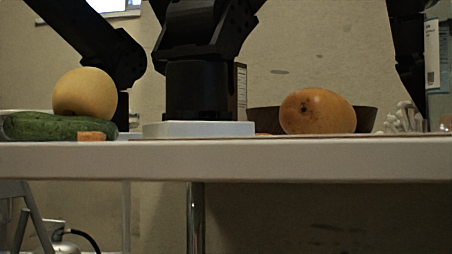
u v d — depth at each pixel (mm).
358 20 1562
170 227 1666
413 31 1137
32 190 4285
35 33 4325
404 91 1528
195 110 720
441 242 1492
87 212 4173
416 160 420
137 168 470
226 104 742
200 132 704
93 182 4170
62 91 950
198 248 1549
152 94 1693
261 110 1307
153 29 1700
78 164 483
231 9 743
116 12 4150
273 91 1610
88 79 954
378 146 426
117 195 4123
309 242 1572
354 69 1560
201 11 738
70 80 953
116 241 4113
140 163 470
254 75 1624
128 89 4131
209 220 1640
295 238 1582
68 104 947
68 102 945
